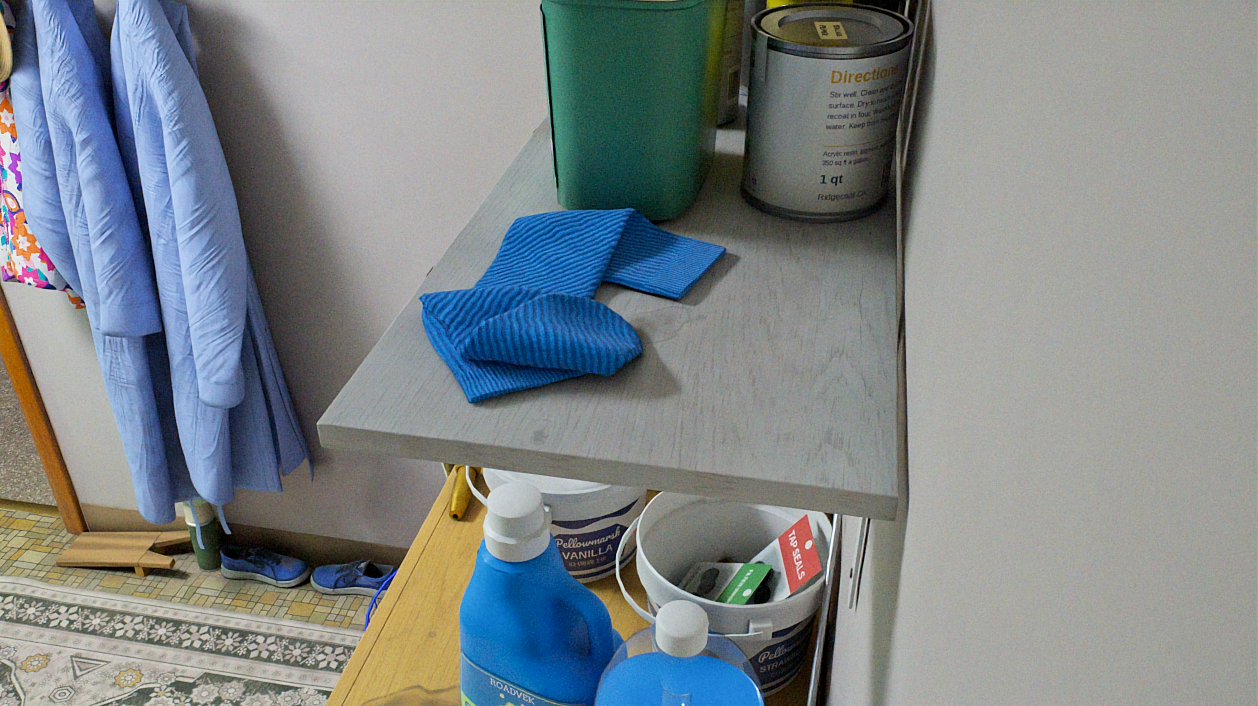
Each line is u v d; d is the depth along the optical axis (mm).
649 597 1168
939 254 509
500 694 1055
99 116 1959
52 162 2010
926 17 790
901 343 668
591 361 587
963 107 483
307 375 2374
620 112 716
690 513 1249
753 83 752
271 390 2272
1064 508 220
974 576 317
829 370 608
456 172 2034
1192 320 159
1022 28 346
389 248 2155
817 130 730
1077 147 247
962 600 333
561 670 1020
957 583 346
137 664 2432
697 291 684
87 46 1957
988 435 319
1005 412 296
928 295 538
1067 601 210
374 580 2571
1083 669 195
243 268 2067
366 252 2171
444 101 1963
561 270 693
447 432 560
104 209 1999
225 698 2351
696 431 560
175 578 2661
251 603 2589
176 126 1909
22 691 2373
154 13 1855
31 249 2106
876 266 711
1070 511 215
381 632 1254
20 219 2090
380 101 1989
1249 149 145
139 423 2259
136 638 2494
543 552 1006
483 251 730
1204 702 139
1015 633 254
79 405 2563
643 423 566
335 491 2547
